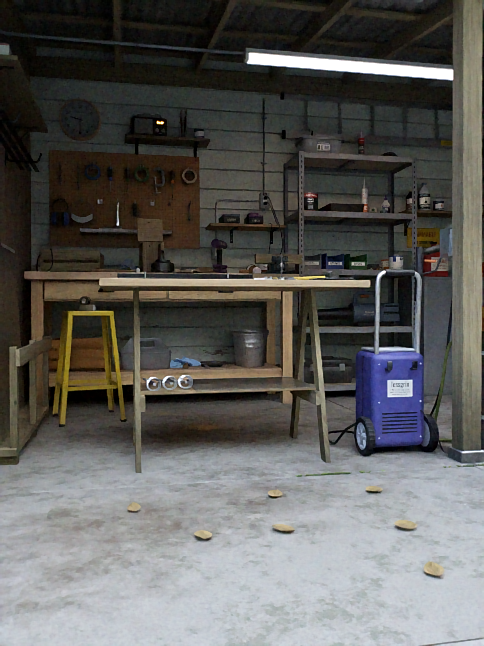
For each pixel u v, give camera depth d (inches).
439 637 47.35
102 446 114.26
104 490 86.46
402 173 195.72
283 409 155.92
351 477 92.83
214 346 184.53
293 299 188.96
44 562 61.58
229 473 95.26
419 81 188.68
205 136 182.84
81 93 175.49
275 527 70.40
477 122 100.94
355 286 101.18
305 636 47.54
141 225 169.68
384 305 184.67
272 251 187.43
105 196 176.21
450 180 199.17
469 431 101.35
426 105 195.75
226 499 81.84
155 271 159.07
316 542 66.68
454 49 103.04
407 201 191.70
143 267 164.43
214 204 183.64
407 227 194.83
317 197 179.41
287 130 185.30
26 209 164.49
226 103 183.99
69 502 80.73
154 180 178.96
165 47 135.07
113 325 140.15
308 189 189.49
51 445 115.21
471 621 49.76
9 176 139.23
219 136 183.69
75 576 58.33
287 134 185.13
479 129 101.03
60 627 48.97
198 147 182.46
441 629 48.53
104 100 176.81
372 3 135.34
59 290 153.47
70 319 136.36
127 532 69.81
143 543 66.52
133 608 52.06
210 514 75.87
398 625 49.16
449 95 196.96
